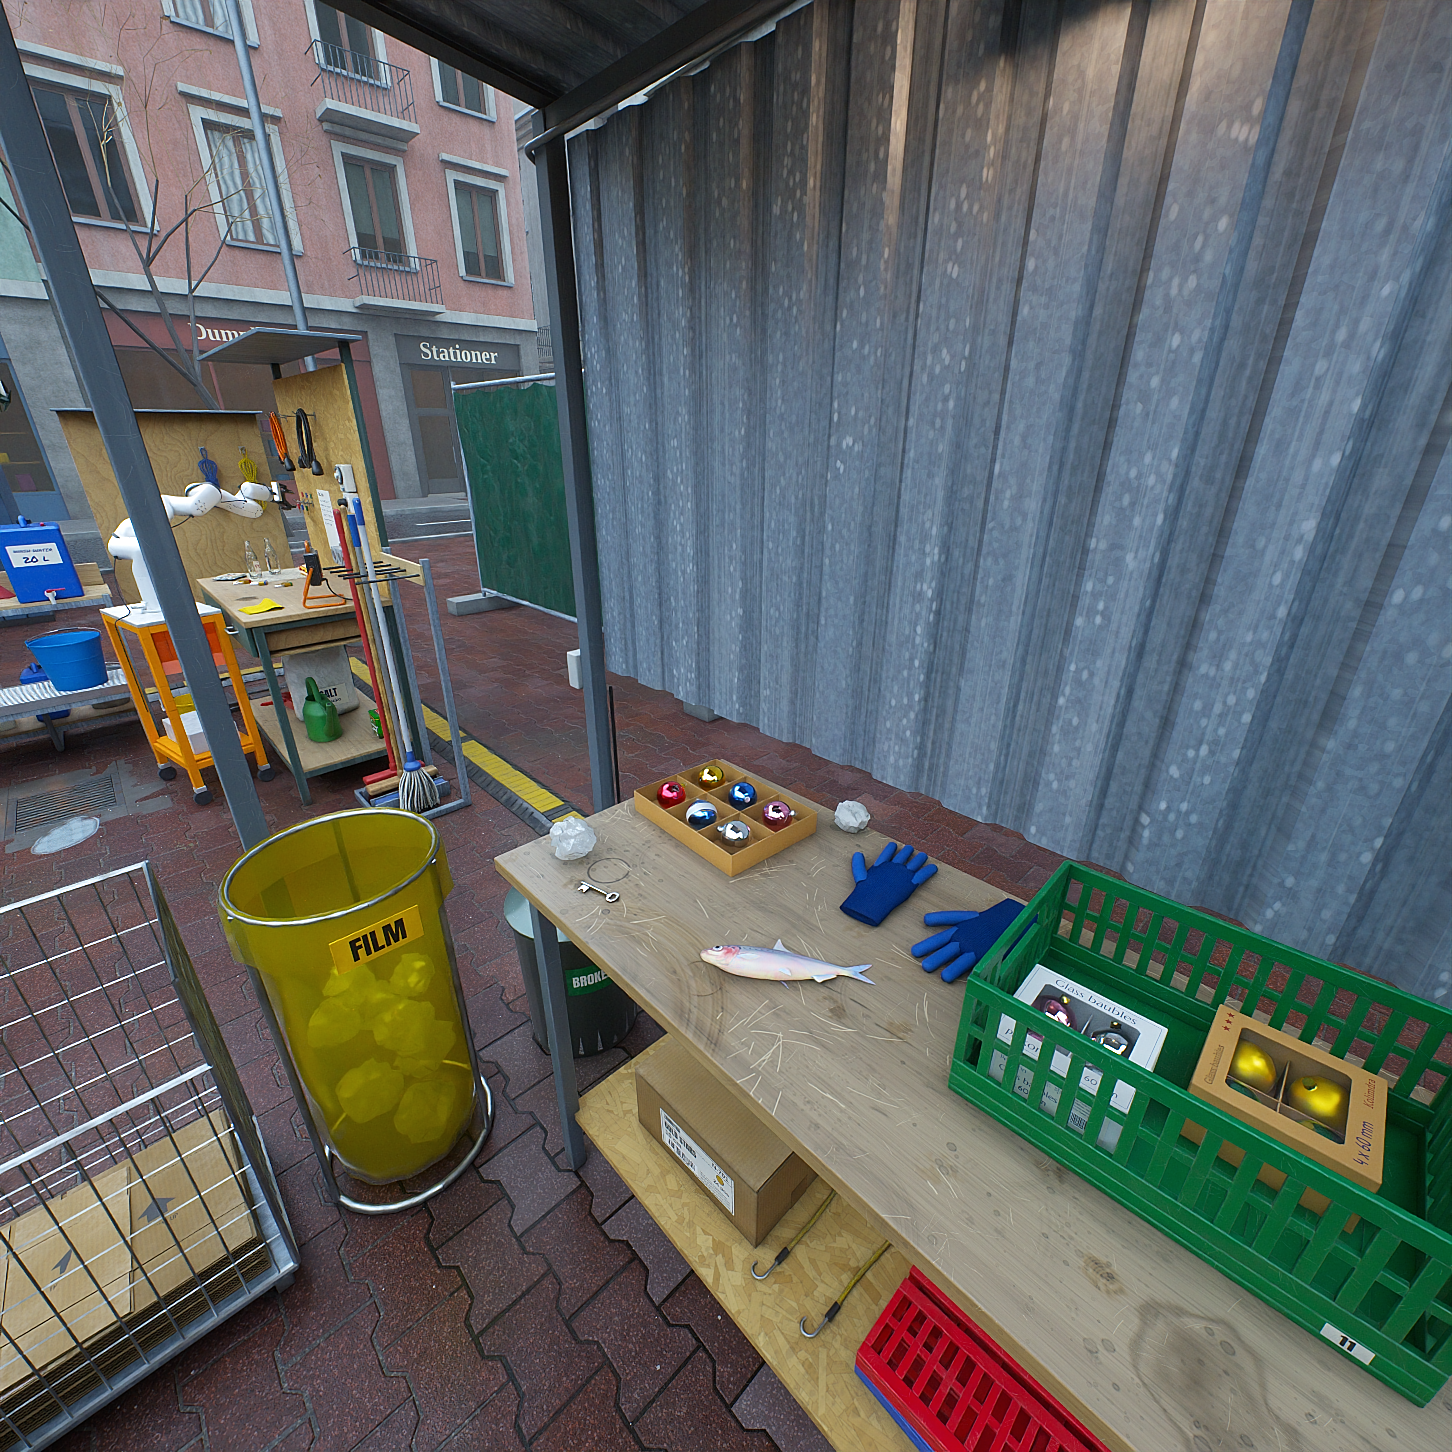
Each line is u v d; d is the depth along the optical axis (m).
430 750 3.301
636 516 1.601
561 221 1.474
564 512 4.902
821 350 1.130
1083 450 0.887
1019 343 0.894
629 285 1.402
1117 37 0.739
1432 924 0.758
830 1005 0.890
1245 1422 0.513
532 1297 1.308
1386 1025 0.701
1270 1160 0.545
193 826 2.902
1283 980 2.053
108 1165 1.550
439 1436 1.127
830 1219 1.270
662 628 1.673
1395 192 0.627
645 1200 1.303
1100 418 0.863
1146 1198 0.634
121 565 3.821
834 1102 0.761
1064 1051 0.770
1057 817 1.039
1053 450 0.902
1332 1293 0.581
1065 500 0.919
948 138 0.888
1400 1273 0.595
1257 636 0.795
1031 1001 0.788
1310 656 0.776
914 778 1.227
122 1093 1.720
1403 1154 0.693
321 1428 1.137
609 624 1.819
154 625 2.771
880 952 0.980
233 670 3.042
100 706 3.744
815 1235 1.245
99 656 3.391
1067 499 0.917
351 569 2.738
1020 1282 0.599
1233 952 0.785
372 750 3.196
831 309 1.096
